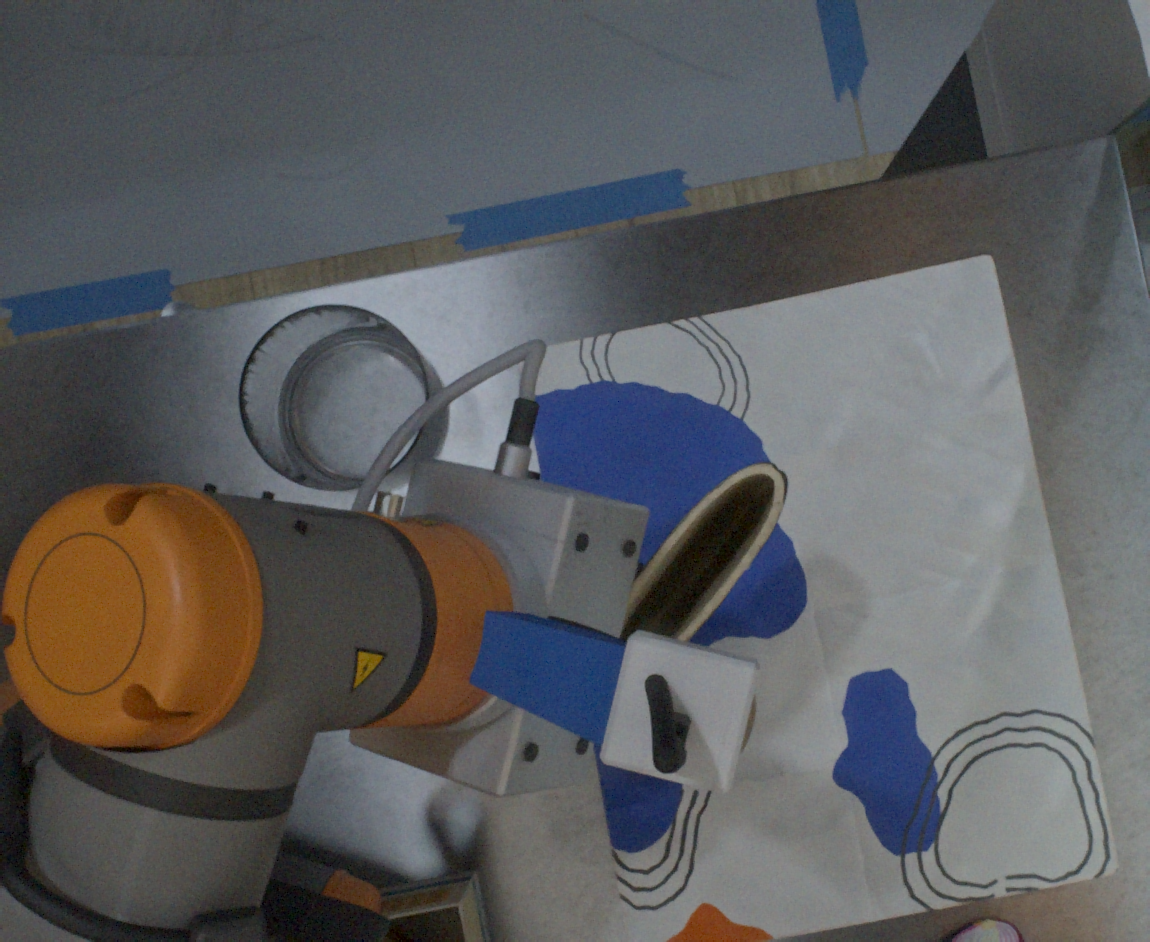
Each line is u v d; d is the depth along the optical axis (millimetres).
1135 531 758
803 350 759
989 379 759
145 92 1750
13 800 368
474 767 474
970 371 759
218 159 1747
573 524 471
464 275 761
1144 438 759
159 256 1743
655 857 750
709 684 400
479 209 1746
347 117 1750
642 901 749
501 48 1753
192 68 1751
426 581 416
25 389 758
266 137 1748
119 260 1743
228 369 759
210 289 1744
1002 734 753
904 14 1757
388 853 751
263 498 395
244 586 347
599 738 406
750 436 758
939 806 752
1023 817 752
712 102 1752
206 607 336
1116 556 757
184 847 360
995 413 758
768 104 1752
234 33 1753
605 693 406
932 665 754
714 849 750
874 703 753
